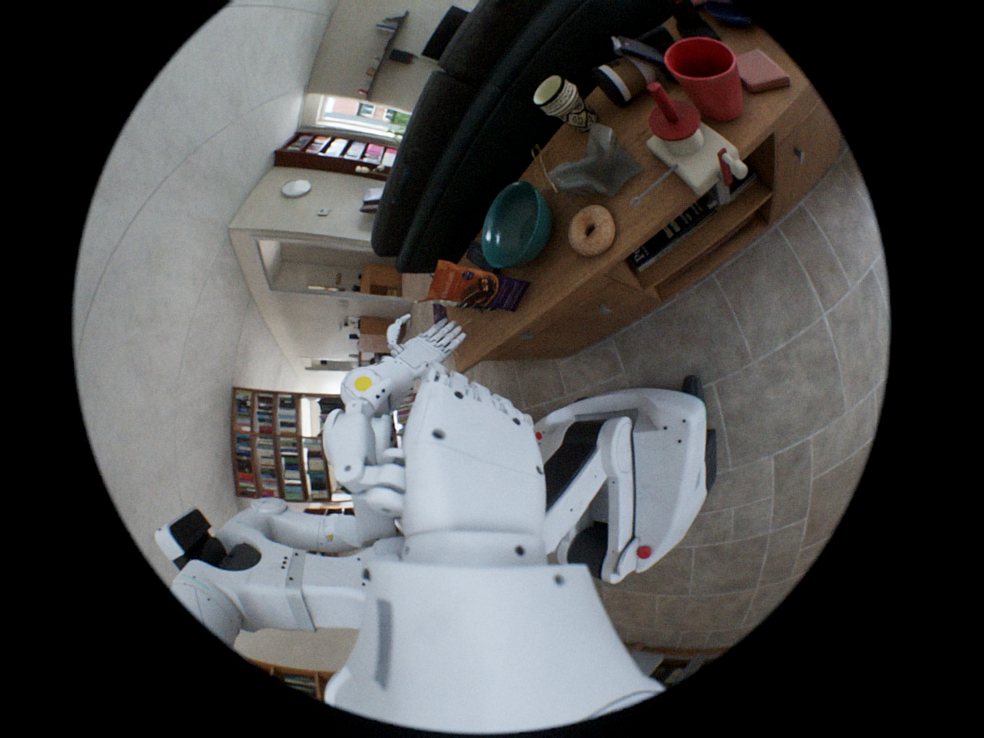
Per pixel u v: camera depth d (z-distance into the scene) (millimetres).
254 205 1666
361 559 225
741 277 442
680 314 649
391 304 3540
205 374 1219
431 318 2798
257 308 2653
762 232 348
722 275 505
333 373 5935
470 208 652
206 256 1133
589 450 447
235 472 1361
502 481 85
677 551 409
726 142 115
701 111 132
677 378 639
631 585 481
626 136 263
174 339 758
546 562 51
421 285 3287
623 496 391
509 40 252
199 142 471
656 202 242
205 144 552
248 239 1664
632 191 273
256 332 2663
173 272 687
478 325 632
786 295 292
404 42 1583
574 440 516
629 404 523
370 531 309
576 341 820
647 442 416
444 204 603
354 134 2680
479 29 220
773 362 330
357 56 1566
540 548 54
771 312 346
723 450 429
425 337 482
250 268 2003
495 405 146
